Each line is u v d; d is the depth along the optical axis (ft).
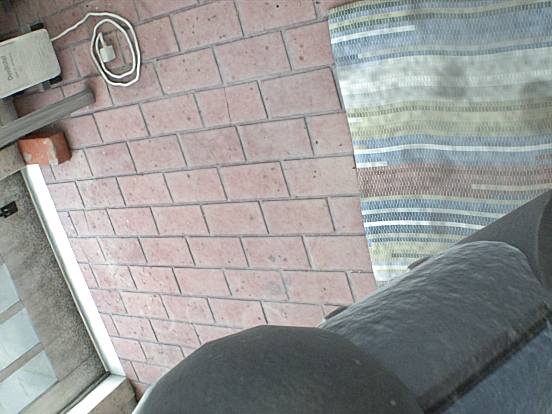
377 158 4.940
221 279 6.506
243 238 6.095
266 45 5.055
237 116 5.511
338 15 4.592
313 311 6.031
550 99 4.059
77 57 6.239
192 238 6.469
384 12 4.400
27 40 5.718
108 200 6.924
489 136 4.400
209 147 5.830
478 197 4.643
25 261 7.554
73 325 8.096
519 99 4.173
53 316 7.851
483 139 4.433
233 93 5.428
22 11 6.392
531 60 4.015
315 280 5.850
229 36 5.199
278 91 5.182
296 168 5.422
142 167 6.414
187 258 6.640
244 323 6.614
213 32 5.264
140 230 6.850
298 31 4.850
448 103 4.457
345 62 4.729
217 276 6.518
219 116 5.615
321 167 5.285
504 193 4.520
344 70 4.762
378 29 4.479
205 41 5.346
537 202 0.165
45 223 7.762
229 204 6.000
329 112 5.030
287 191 5.578
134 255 7.097
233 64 5.300
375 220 5.194
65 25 6.139
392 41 4.465
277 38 4.975
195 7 5.250
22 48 5.673
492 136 4.388
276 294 6.189
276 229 5.832
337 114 4.993
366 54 4.613
